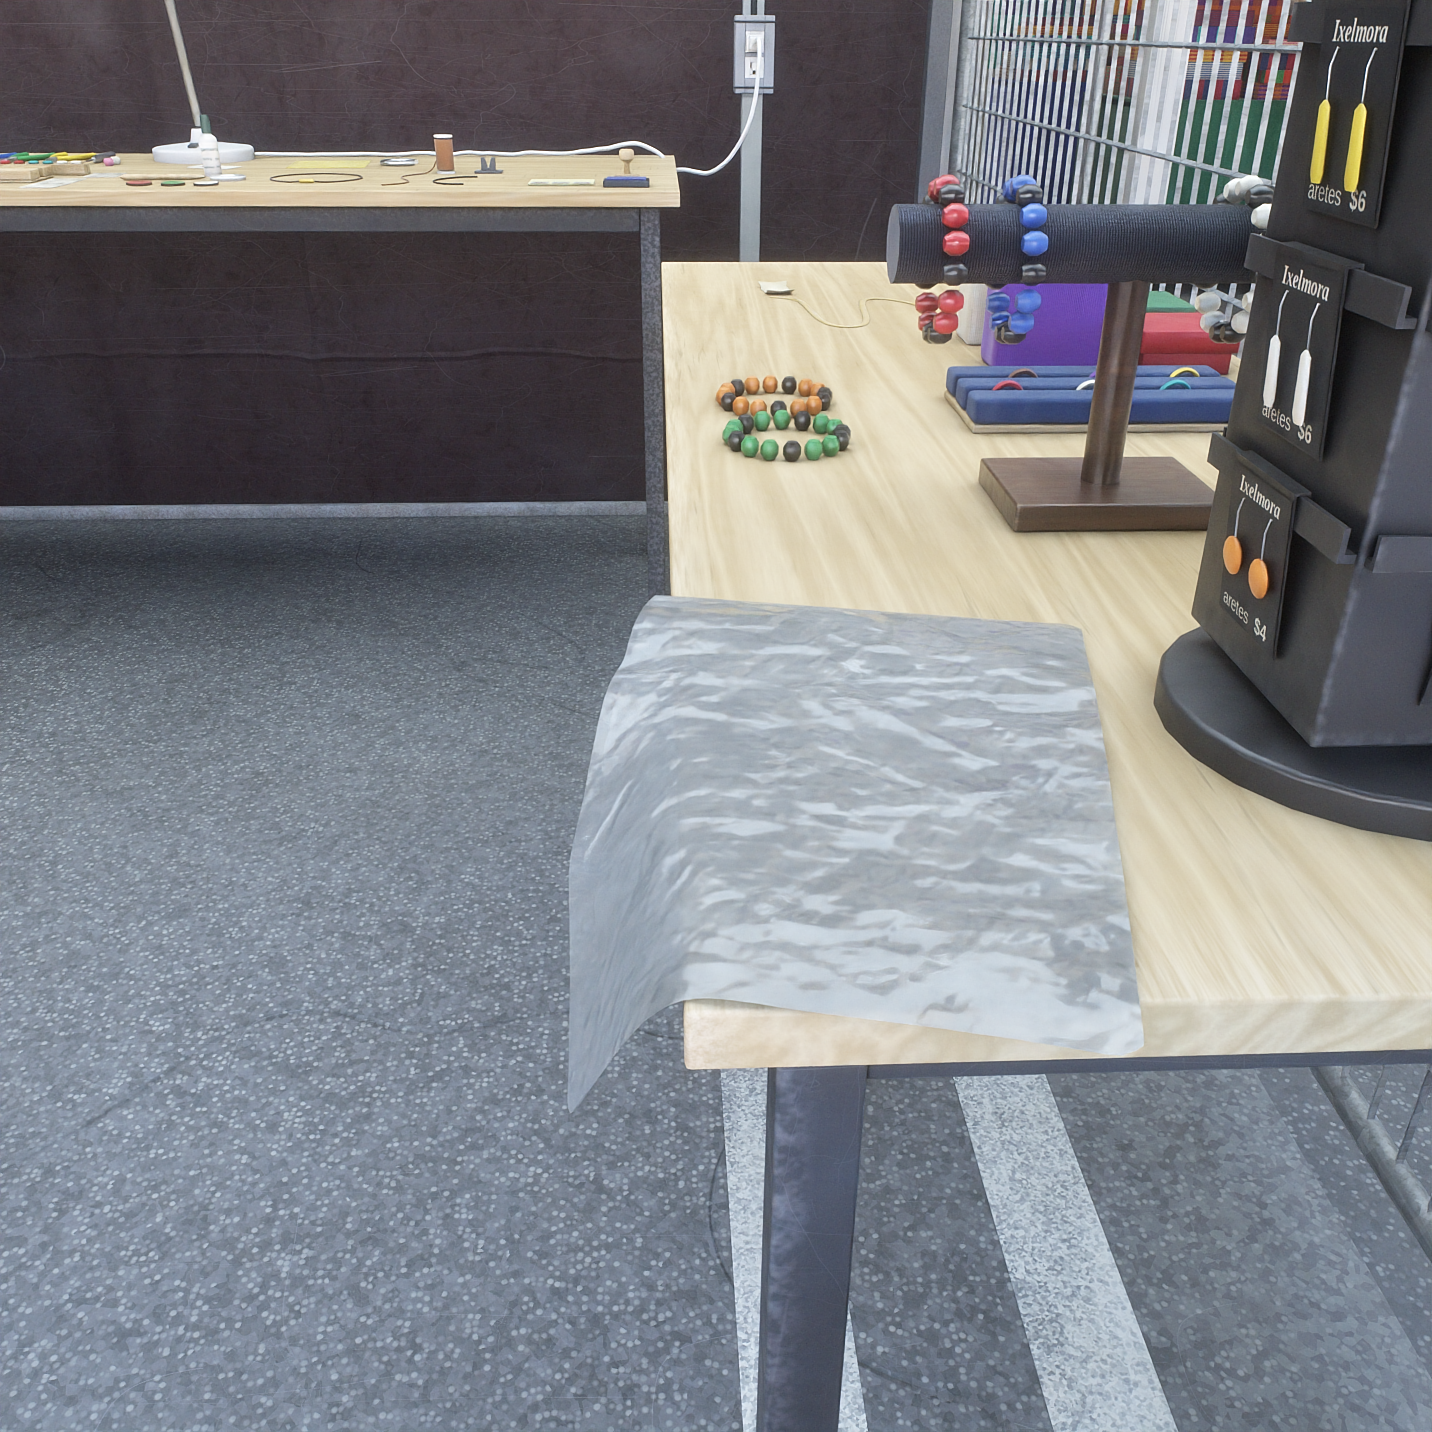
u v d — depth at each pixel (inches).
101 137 100.68
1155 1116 52.47
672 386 39.04
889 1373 42.37
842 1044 14.55
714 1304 44.61
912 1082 54.07
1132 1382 42.12
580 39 98.98
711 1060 14.58
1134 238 26.10
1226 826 17.68
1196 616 21.42
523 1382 42.00
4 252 104.14
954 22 100.91
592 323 109.05
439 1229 47.31
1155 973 14.91
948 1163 50.23
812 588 25.07
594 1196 48.69
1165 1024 14.64
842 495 30.06
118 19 96.96
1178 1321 44.15
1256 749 18.43
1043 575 25.75
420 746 78.93
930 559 26.48
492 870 67.41
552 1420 40.86
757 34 92.29
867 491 30.33
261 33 97.63
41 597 98.91
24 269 104.83
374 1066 54.68
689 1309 44.43
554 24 98.41
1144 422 34.82
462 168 85.73
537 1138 51.21
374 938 62.33
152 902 64.75
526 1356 42.82
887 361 42.16
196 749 78.41
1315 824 17.74
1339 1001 14.60
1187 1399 41.64
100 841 69.54
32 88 98.79
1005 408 34.40
